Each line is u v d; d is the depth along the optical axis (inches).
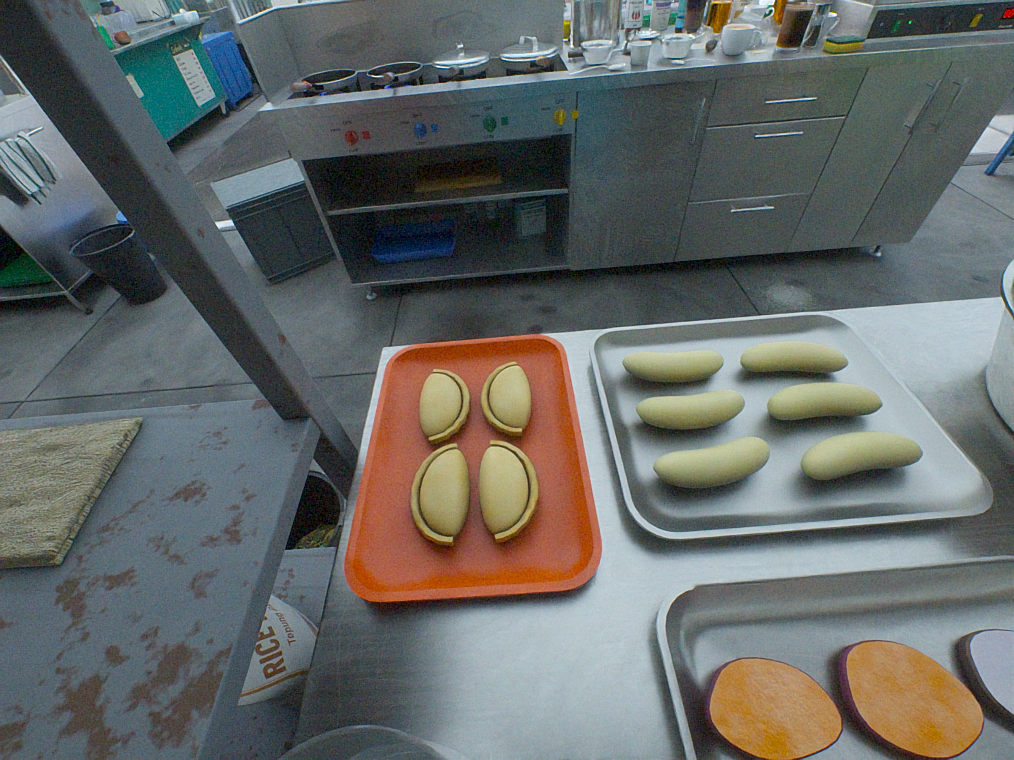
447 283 81.62
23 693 9.70
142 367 71.90
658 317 70.49
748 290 73.48
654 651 11.37
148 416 15.42
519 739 10.35
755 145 59.89
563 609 12.24
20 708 9.50
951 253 76.41
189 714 9.24
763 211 67.42
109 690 9.65
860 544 12.78
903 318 19.16
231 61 178.81
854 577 11.46
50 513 12.47
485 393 16.85
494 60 63.30
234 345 12.19
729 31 52.08
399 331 73.08
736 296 72.64
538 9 59.58
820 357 16.51
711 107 56.11
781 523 12.67
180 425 15.01
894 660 10.36
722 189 64.51
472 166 72.67
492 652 11.65
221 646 10.13
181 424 15.04
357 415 61.15
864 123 58.14
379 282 75.53
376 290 81.86
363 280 76.17
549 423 16.54
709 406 15.21
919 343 18.07
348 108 53.49
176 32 146.36
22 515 12.53
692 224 68.67
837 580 11.48
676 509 13.90
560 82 52.37
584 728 10.40
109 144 8.16
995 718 9.77
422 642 11.94
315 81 61.09
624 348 18.90
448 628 12.13
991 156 101.83
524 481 14.05
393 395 17.63
